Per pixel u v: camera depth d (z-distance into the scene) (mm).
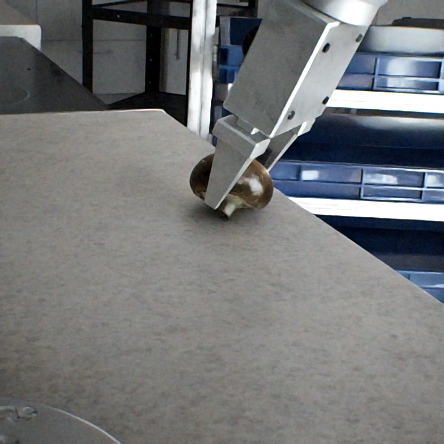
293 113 530
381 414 373
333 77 565
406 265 1670
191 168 706
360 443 351
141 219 585
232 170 552
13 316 439
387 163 1675
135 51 4529
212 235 564
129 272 500
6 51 1271
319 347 427
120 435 347
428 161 1707
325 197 1441
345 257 542
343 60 560
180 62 4583
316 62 512
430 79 1364
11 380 381
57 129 800
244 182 573
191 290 482
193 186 593
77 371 392
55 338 420
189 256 528
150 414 362
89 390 377
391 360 419
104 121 840
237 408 370
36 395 371
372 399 384
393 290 498
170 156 736
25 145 742
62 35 4352
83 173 676
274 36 510
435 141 1796
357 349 427
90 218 581
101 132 799
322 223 599
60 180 656
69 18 4336
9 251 519
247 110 532
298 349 424
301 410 372
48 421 311
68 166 691
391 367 412
